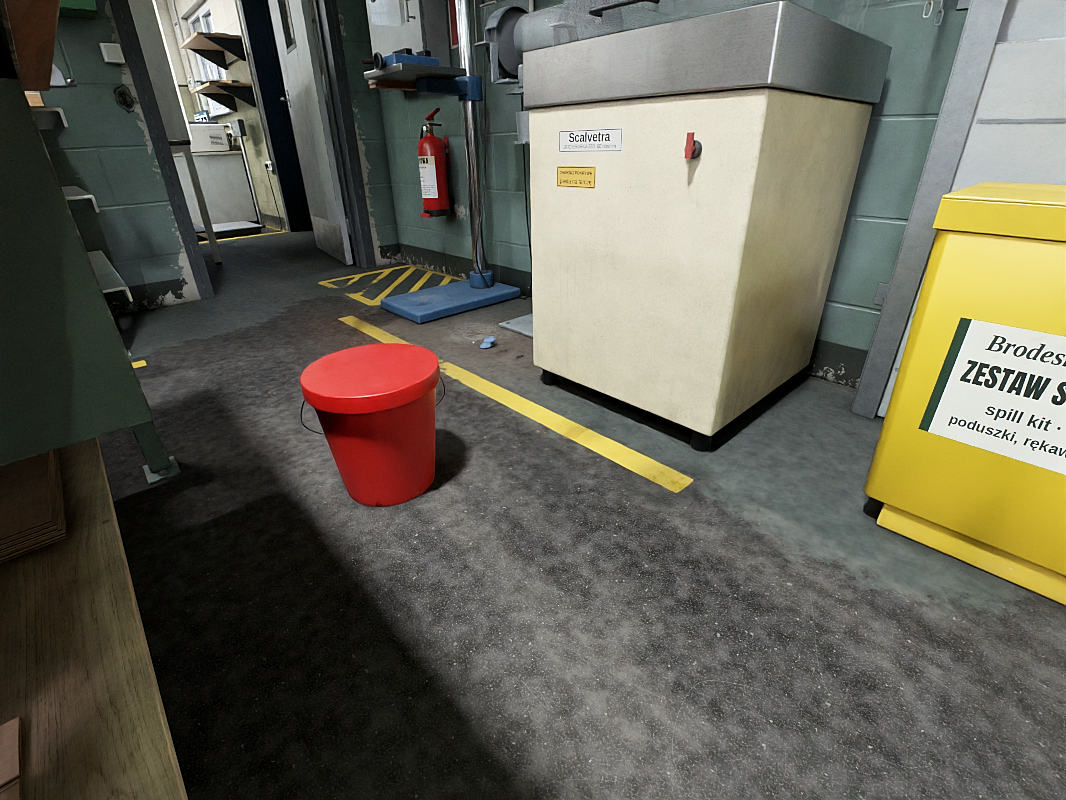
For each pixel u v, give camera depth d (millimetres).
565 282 1354
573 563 909
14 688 497
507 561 917
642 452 1231
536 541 962
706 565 897
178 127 3015
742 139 902
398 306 2251
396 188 3101
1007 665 703
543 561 915
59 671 515
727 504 1047
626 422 1365
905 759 600
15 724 460
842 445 1238
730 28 845
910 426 862
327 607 830
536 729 648
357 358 1065
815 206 1158
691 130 965
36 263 578
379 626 795
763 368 1267
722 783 585
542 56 1153
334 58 2672
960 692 671
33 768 430
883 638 752
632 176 1095
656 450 1238
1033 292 682
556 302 1405
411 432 997
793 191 1047
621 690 693
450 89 2038
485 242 2421
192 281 2570
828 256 1335
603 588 856
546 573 889
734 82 870
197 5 4834
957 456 824
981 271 717
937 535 900
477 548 948
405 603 835
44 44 556
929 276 768
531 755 619
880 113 1255
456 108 2447
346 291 2696
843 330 1492
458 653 750
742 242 967
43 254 580
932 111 1179
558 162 1235
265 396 1556
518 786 588
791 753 612
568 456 1222
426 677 716
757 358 1215
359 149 2927
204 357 1869
